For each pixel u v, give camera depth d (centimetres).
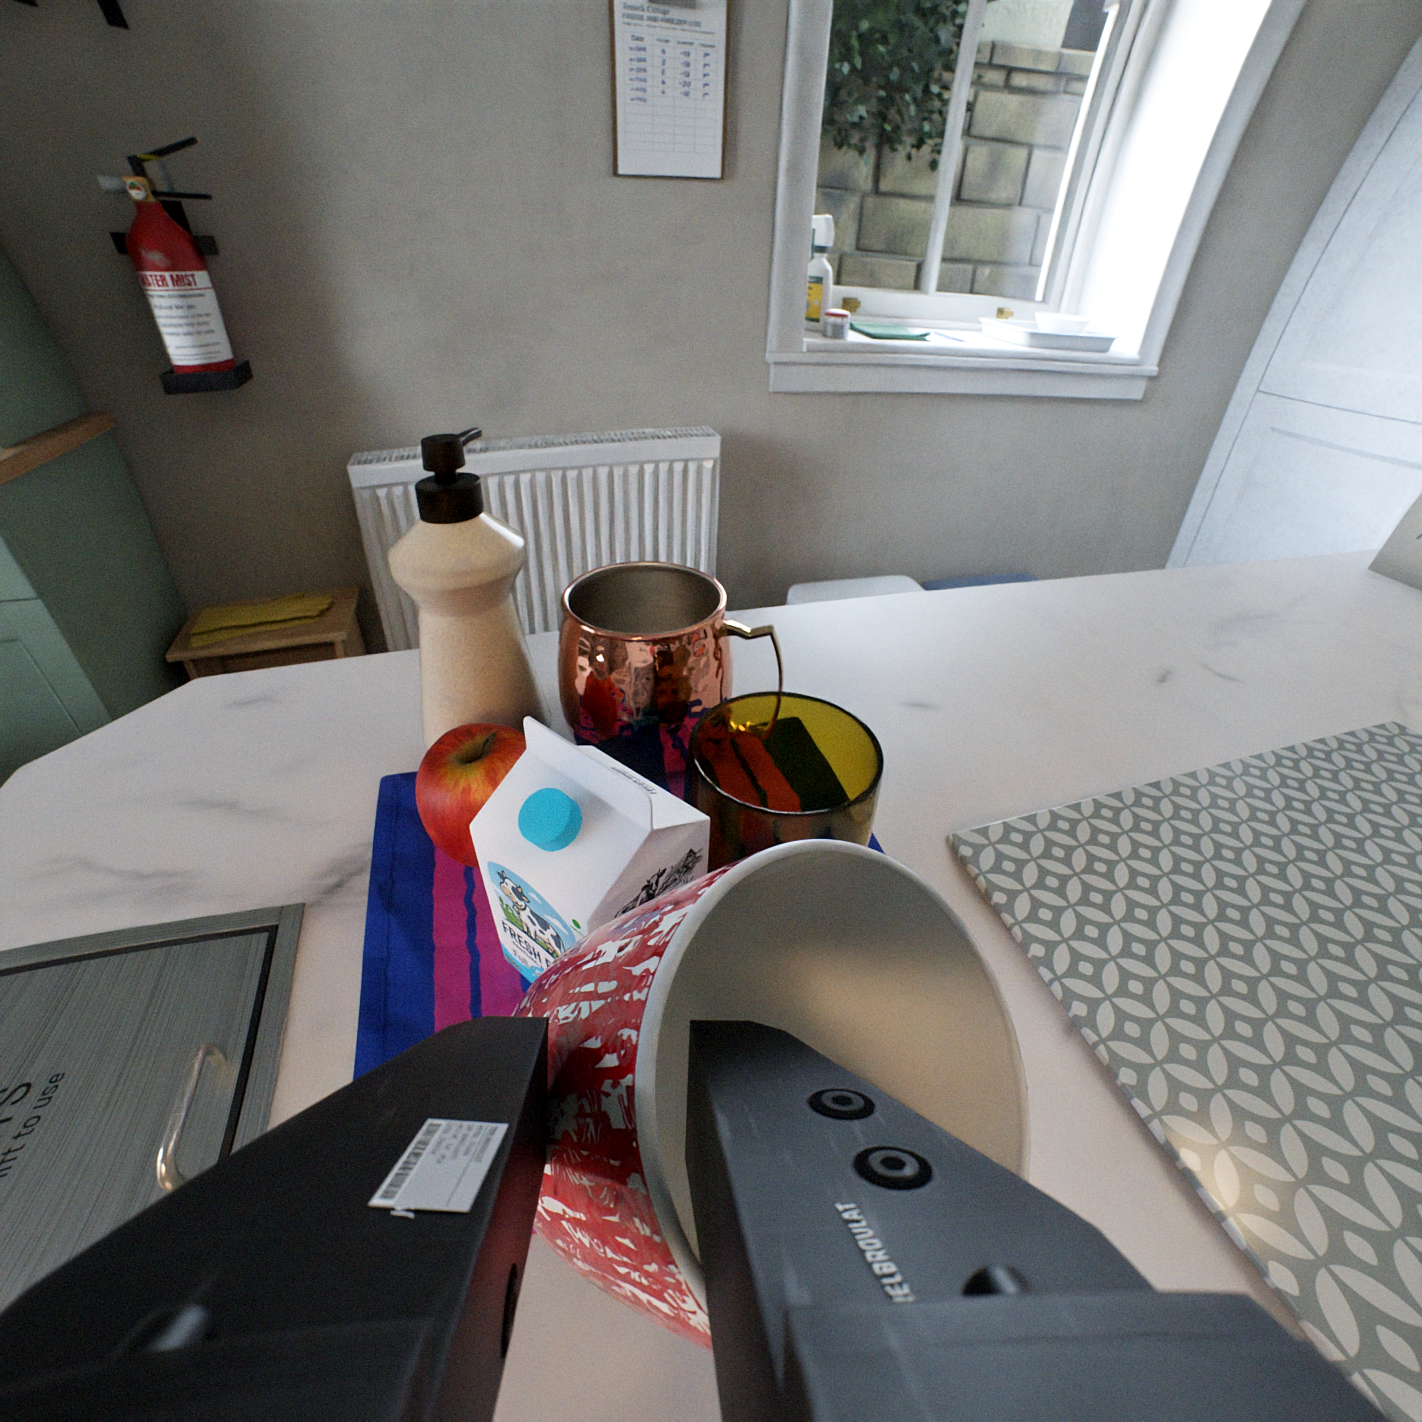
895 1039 15.1
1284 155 160.0
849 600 56.5
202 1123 22.3
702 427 158.5
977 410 178.9
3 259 107.4
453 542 31.7
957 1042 13.8
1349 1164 21.9
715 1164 7.6
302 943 28.9
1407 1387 18.0
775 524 183.0
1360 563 69.4
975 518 198.9
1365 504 169.4
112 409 125.5
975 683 47.3
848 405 169.1
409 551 31.8
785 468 174.6
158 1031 24.9
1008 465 191.4
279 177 113.3
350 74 108.5
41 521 103.4
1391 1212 20.9
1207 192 158.0
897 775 39.5
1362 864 33.0
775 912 15.7
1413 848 34.0
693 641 33.8
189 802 35.4
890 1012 15.2
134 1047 24.3
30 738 114.0
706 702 35.6
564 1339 18.2
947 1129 13.2
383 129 113.5
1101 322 188.8
